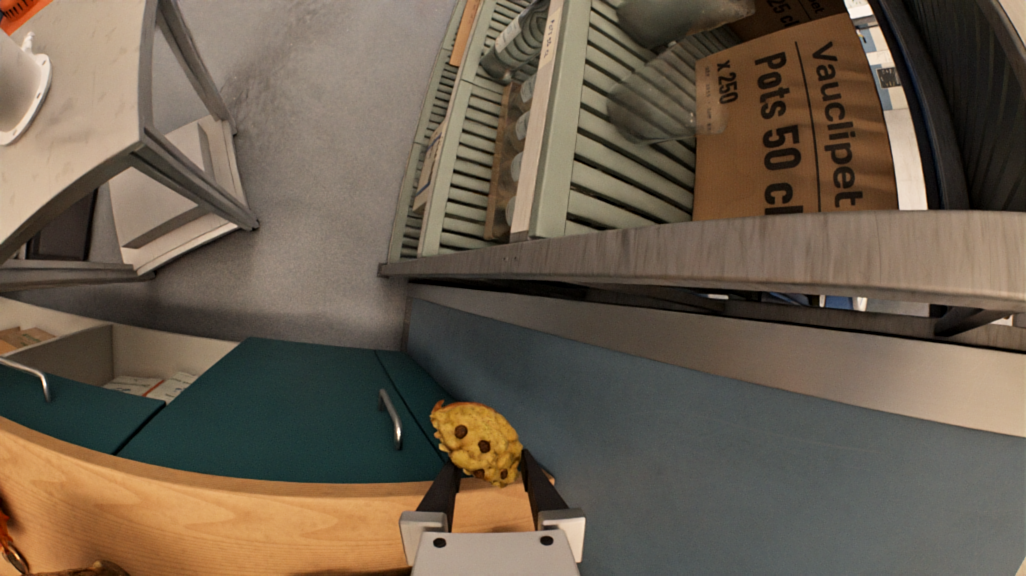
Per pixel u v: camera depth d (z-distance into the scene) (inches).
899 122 99.46
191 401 12.83
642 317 11.74
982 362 2.99
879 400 5.09
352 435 15.55
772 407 7.52
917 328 10.56
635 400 11.60
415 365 33.99
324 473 11.44
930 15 4.92
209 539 6.96
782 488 6.72
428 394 25.18
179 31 10.80
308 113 34.76
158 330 24.48
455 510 11.97
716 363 9.11
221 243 31.07
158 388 19.84
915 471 3.92
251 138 31.38
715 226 5.72
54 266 8.89
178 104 24.72
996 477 2.02
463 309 25.78
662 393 10.69
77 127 4.93
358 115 38.19
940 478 3.31
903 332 11.25
